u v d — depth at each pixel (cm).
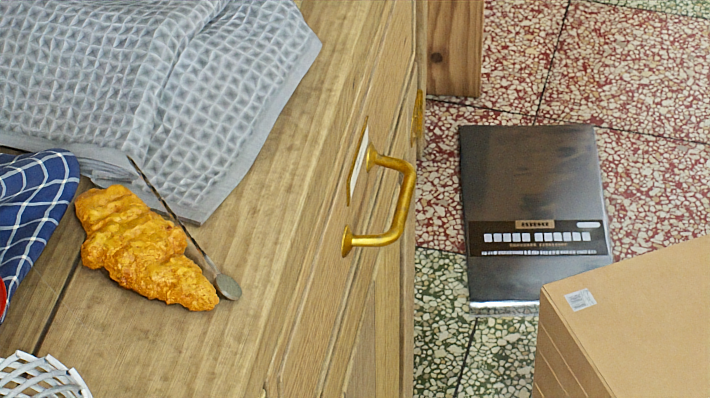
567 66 251.8
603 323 169.6
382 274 139.0
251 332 92.2
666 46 256.7
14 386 88.5
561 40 256.7
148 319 92.6
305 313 105.4
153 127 102.5
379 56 122.4
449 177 231.3
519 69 250.7
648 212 227.7
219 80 103.6
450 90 244.2
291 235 98.5
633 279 174.4
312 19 114.6
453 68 241.6
